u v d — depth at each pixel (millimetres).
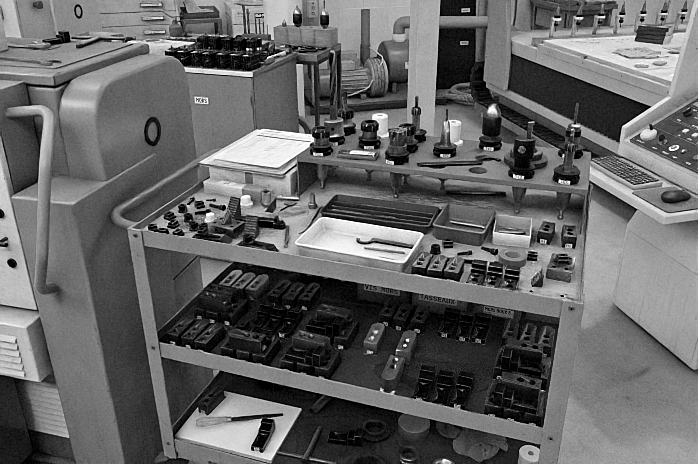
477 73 5633
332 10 6336
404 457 1798
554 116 4663
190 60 3140
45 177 1461
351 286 2020
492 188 1860
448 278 1375
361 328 1815
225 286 1874
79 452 1937
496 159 1723
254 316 1873
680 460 2183
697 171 2329
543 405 1527
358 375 1631
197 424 1913
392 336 1780
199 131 3207
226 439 1875
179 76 1970
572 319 1293
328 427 1933
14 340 1757
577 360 2672
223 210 1731
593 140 4263
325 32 3580
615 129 4063
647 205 2270
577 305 1278
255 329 1715
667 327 2672
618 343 2775
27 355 1776
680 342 2611
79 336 1735
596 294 3131
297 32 3634
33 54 1820
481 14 6728
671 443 2253
